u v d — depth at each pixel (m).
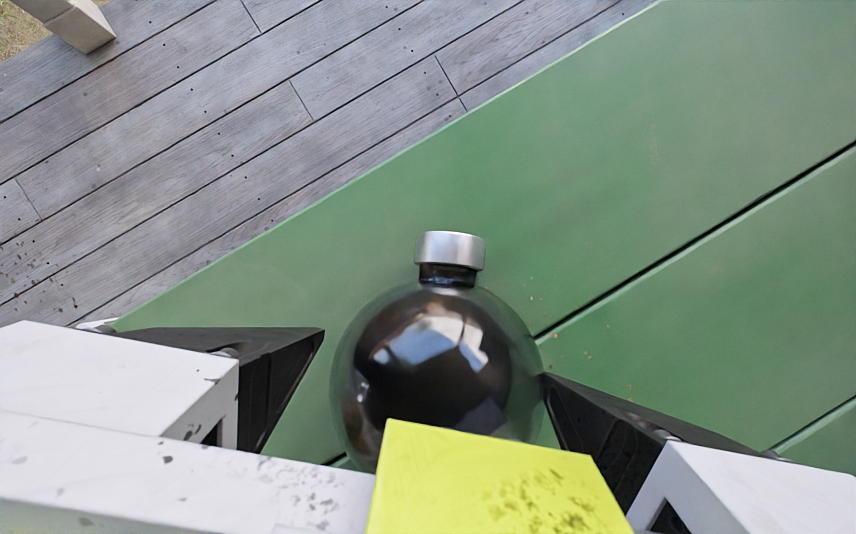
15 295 0.888
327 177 0.913
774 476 0.063
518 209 0.185
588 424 0.094
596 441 0.089
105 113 0.886
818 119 0.191
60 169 0.885
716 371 0.192
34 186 0.884
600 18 0.932
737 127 0.189
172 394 0.052
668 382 0.191
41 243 0.888
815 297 0.193
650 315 0.190
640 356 0.190
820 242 0.193
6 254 0.885
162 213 0.898
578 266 0.188
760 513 0.053
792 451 0.195
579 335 0.188
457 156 0.183
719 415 0.193
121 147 0.890
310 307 0.182
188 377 0.056
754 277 0.192
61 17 0.781
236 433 0.069
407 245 0.184
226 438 0.065
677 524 0.063
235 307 0.181
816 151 0.191
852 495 0.062
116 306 0.900
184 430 0.050
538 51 0.927
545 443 0.189
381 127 0.915
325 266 0.182
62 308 0.894
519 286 0.186
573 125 0.185
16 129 0.879
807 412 0.195
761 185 0.190
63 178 0.886
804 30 0.189
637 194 0.188
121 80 0.886
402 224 0.183
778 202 0.191
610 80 0.186
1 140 0.878
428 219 0.184
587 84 0.185
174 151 0.896
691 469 0.061
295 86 0.904
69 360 0.054
